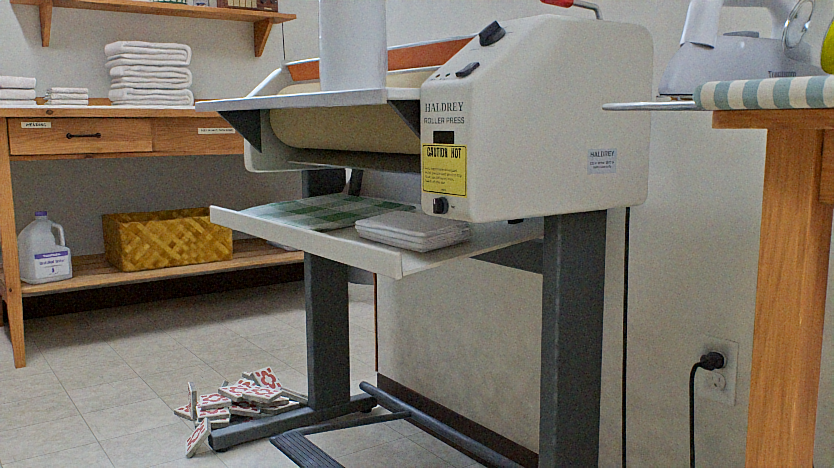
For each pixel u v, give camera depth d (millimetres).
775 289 676
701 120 1237
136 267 2862
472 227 1392
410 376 2050
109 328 3041
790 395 674
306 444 1596
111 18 3241
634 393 1408
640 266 1369
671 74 798
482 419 1801
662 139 1304
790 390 673
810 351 676
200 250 2999
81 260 3113
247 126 1775
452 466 1804
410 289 2009
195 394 2057
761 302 688
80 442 1954
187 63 3167
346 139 1567
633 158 1212
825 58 794
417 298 1985
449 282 1860
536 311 1609
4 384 2394
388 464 1817
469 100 1007
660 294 1338
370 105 1443
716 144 1219
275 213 1691
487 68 1012
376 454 1872
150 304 3440
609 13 1374
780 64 848
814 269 661
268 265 3822
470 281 1790
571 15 1450
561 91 1097
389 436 1979
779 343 678
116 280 2760
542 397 1273
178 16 3406
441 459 1842
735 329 1221
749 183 1178
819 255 664
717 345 1246
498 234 1313
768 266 680
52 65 3129
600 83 1144
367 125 1461
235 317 3200
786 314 670
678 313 1310
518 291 1651
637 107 789
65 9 3131
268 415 2046
